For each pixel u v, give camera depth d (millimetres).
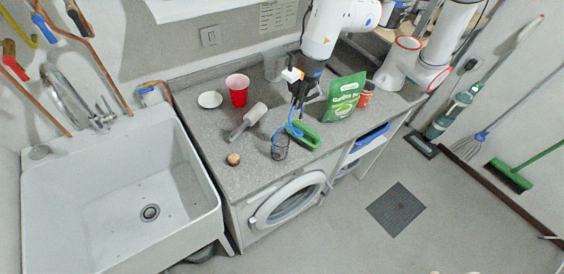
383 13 1268
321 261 1512
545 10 1280
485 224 1717
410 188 1860
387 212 1726
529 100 1479
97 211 1081
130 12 788
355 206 1746
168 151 1156
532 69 1413
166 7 651
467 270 1526
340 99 897
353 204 1754
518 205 1756
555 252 1625
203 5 669
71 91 798
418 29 1099
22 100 798
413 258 1552
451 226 1695
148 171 1172
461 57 1672
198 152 1109
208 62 1080
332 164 1260
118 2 752
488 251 1605
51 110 868
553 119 1422
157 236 1031
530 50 1388
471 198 1837
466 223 1714
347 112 980
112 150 985
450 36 805
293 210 1393
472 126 1814
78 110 919
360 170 1819
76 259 886
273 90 1114
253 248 1536
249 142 925
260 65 1224
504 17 1425
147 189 1157
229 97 1070
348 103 938
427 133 1975
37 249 739
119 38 823
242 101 998
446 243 1621
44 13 612
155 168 1184
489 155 1795
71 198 1026
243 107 1037
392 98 1125
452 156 2028
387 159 2014
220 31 995
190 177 1208
